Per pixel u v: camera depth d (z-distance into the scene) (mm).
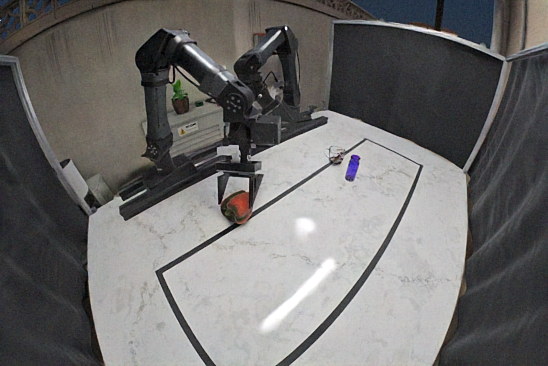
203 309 286
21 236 128
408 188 525
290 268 356
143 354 194
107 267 329
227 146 361
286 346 234
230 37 1394
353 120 1012
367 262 349
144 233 424
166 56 320
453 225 381
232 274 348
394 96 783
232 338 246
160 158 490
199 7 1038
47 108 623
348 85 953
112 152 1217
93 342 557
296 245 400
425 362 151
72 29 476
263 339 246
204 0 1017
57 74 574
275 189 550
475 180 472
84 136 969
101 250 365
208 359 211
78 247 345
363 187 541
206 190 557
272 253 386
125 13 699
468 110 483
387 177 576
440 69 502
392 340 209
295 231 430
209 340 240
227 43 1415
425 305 242
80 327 170
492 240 208
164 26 973
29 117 191
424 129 715
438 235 368
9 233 97
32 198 198
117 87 1002
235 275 347
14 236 109
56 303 145
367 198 502
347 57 850
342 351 215
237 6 1222
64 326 132
